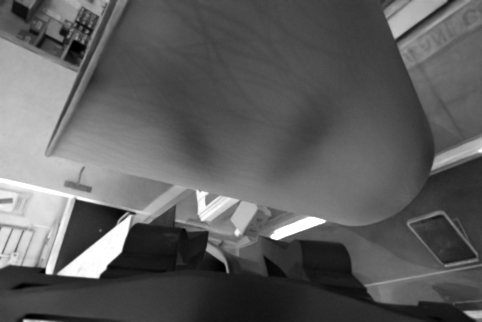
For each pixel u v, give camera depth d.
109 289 0.063
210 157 0.153
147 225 0.109
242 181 0.183
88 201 1.734
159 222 0.731
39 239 3.210
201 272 0.065
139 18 0.088
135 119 0.121
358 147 0.181
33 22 4.009
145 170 0.170
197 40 0.099
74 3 5.139
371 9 0.143
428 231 0.563
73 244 1.697
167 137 0.134
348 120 0.161
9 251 2.976
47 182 1.599
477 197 0.604
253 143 0.147
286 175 0.181
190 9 0.091
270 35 0.109
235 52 0.107
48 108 1.802
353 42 0.136
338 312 0.066
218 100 0.120
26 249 3.077
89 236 1.775
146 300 0.063
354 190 0.221
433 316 0.083
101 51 0.091
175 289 0.063
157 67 0.102
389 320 0.066
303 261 0.105
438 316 0.083
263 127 0.140
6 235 3.018
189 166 0.161
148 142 0.136
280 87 0.126
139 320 0.063
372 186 0.225
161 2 0.087
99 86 0.103
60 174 1.665
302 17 0.112
